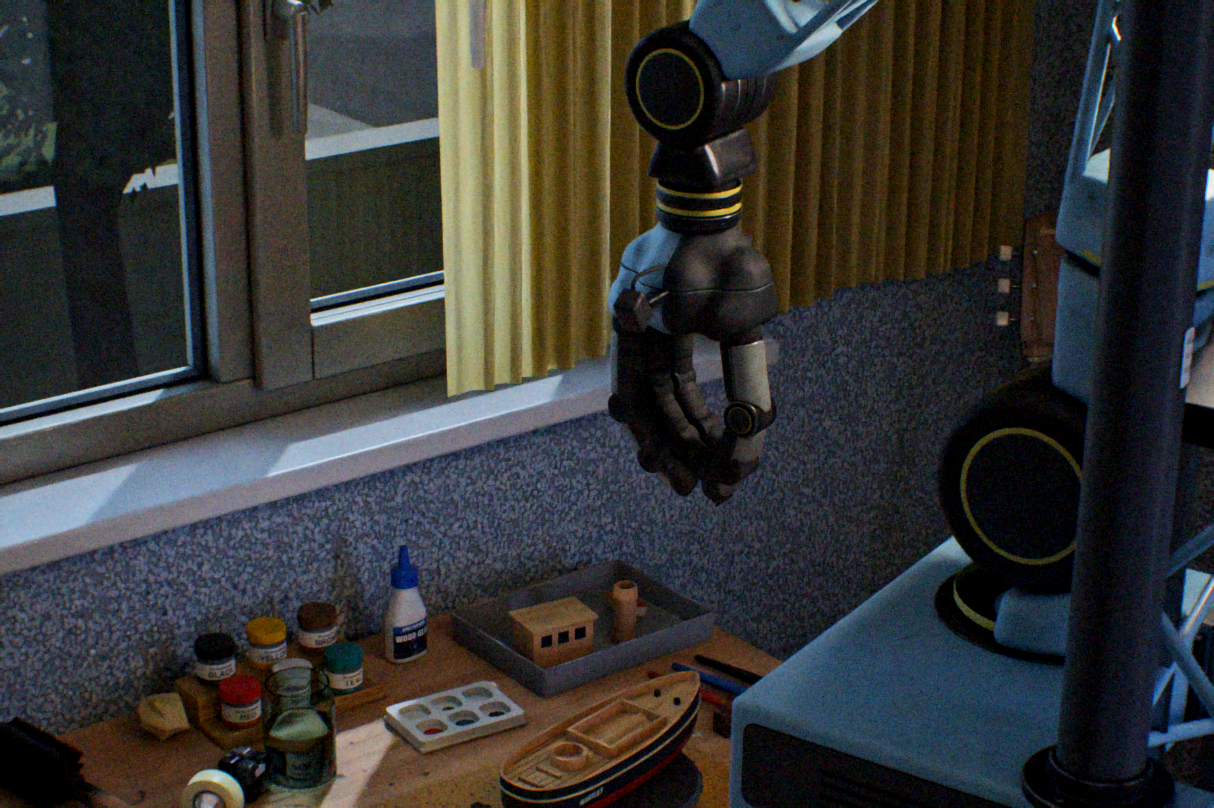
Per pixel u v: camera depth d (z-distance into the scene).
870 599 1.601
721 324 1.631
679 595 2.586
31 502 2.293
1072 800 1.342
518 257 2.469
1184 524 1.426
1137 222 1.224
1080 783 1.338
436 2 2.332
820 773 1.441
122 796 2.230
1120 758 1.332
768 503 2.914
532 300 2.521
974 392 3.094
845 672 1.501
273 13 2.330
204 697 2.344
